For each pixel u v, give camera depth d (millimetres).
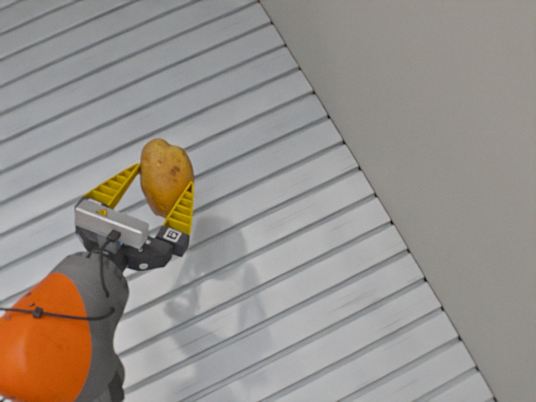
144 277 1213
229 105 1323
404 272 1215
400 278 1212
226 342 1187
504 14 680
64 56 1364
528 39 662
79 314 844
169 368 1169
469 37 758
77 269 893
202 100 1326
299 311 1193
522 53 681
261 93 1331
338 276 1213
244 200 1260
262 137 1301
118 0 1403
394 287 1207
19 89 1336
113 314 894
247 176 1275
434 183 1012
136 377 1155
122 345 1173
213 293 1203
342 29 1077
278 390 1149
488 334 1061
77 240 1235
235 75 1344
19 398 805
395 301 1198
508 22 680
